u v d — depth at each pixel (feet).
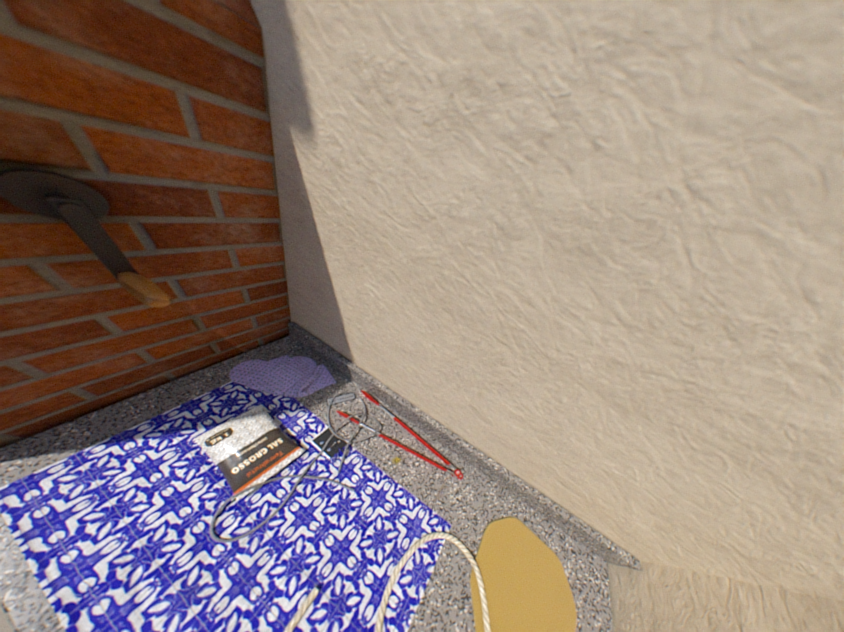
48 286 0.938
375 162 0.923
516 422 1.376
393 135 0.830
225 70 0.868
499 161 0.712
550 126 0.613
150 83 0.773
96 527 1.089
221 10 0.771
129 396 1.588
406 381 1.791
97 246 0.862
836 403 0.626
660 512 1.181
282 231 1.527
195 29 0.761
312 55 0.821
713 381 0.744
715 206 0.546
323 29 0.759
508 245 0.837
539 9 0.519
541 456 1.435
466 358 1.290
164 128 0.862
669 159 0.542
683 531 1.172
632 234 0.648
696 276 0.629
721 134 0.489
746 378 0.696
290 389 1.909
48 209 0.779
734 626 1.078
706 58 0.451
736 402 0.743
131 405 1.511
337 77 0.819
